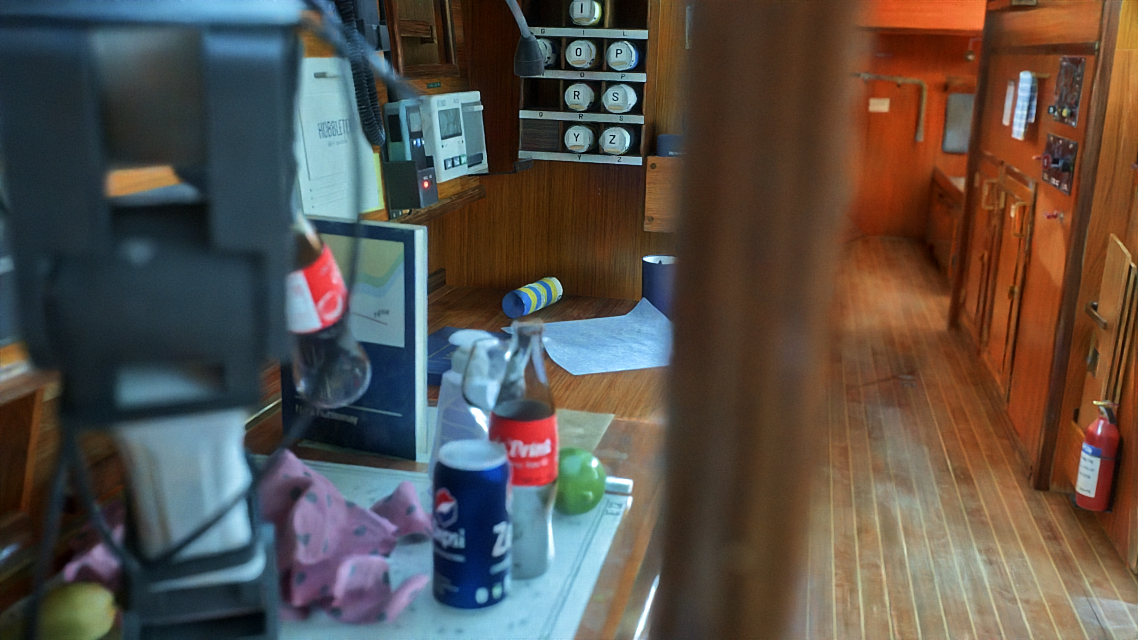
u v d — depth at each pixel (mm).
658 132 1786
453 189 1738
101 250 362
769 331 229
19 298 359
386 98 1484
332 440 1140
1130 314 2878
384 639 779
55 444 1125
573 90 1649
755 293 227
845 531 2944
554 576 880
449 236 1908
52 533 405
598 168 1822
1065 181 3187
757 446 235
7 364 783
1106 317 2972
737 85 219
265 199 373
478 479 781
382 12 1426
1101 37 2949
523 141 1731
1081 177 3041
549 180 1845
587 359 1488
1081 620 2515
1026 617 2520
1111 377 2937
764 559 242
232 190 369
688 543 246
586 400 1321
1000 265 4082
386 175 1462
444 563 802
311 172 1191
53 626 728
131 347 379
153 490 478
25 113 344
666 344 245
